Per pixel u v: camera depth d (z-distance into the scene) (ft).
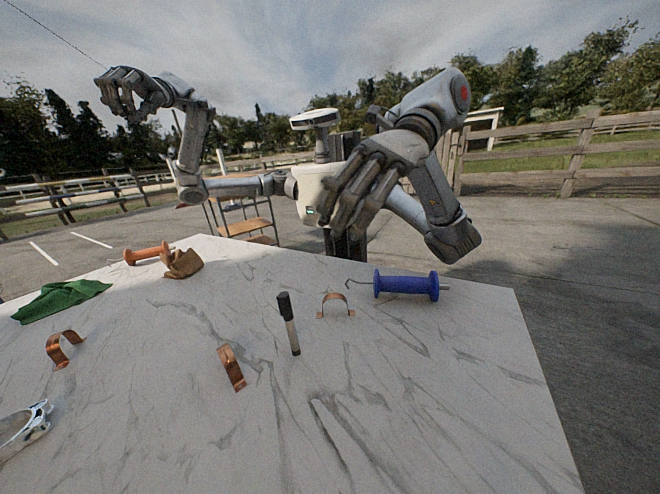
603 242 6.876
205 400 1.042
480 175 13.380
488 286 1.638
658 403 2.777
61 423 1.001
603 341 3.682
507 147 61.258
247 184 2.979
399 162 0.705
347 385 1.043
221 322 1.559
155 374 1.204
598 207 9.974
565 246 6.883
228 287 2.002
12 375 1.288
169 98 1.708
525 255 6.614
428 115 0.851
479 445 0.786
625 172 10.385
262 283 2.009
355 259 3.851
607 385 3.043
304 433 0.877
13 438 0.889
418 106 0.907
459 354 1.136
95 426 0.976
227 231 6.326
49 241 14.415
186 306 1.786
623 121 9.814
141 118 1.441
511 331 1.237
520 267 6.036
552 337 3.863
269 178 3.110
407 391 0.989
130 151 115.842
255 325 1.495
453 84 0.877
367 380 1.056
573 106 151.725
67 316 1.816
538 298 4.822
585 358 3.441
